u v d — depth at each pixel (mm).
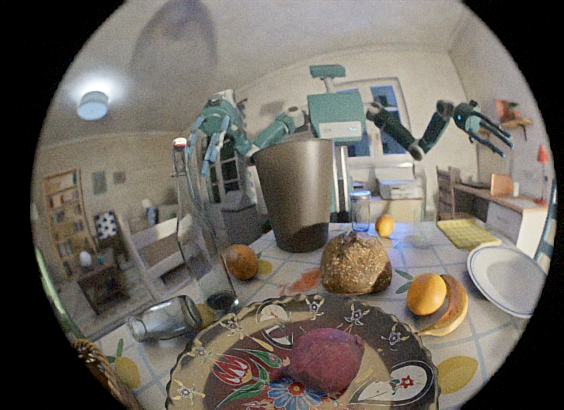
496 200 448
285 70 1839
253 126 2321
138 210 2412
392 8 460
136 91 1091
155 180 2822
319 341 99
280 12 735
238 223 1880
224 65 1473
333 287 241
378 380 75
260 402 68
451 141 1164
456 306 104
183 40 745
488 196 542
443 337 90
